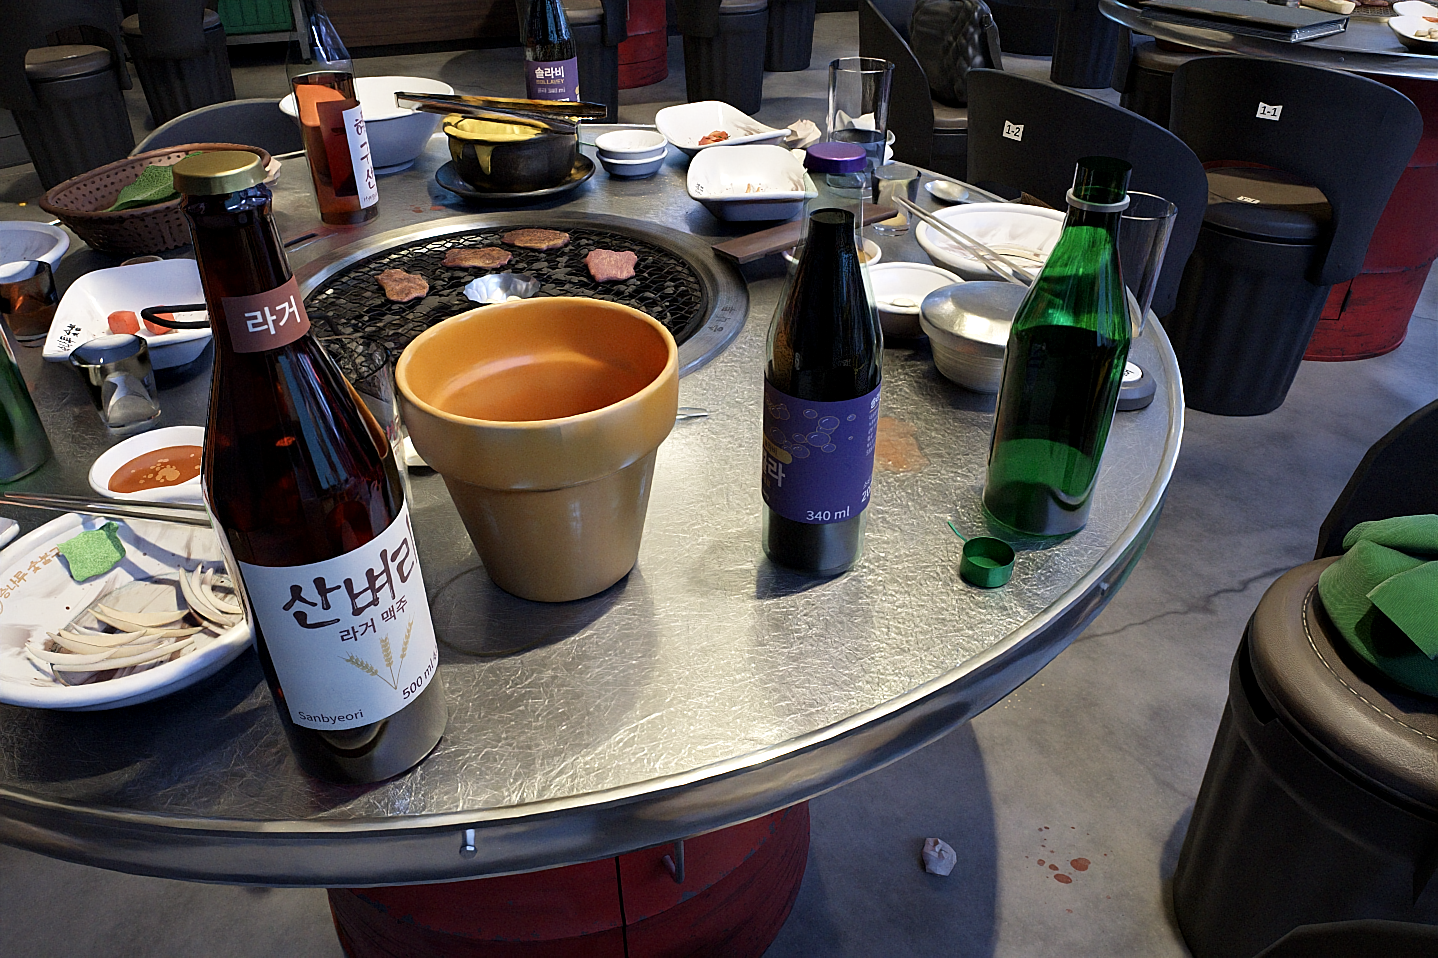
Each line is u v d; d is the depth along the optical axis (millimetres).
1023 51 4959
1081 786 1317
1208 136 1823
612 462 489
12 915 1164
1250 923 1014
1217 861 1052
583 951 944
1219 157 1816
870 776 1333
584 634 537
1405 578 843
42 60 3012
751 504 633
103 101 3114
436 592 565
